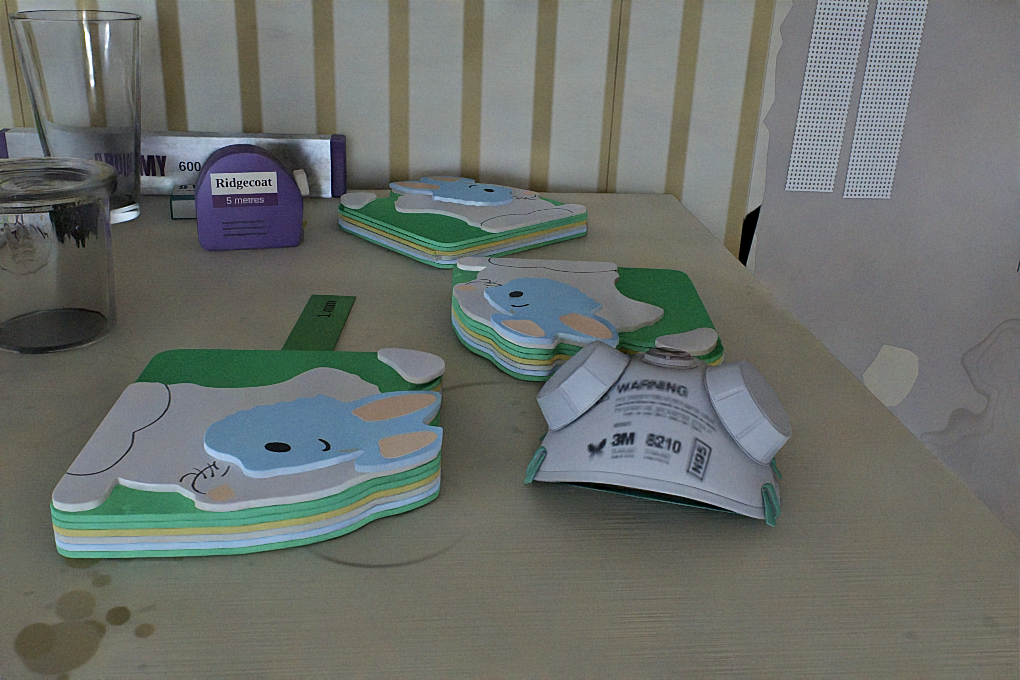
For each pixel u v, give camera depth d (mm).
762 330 592
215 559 359
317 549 367
